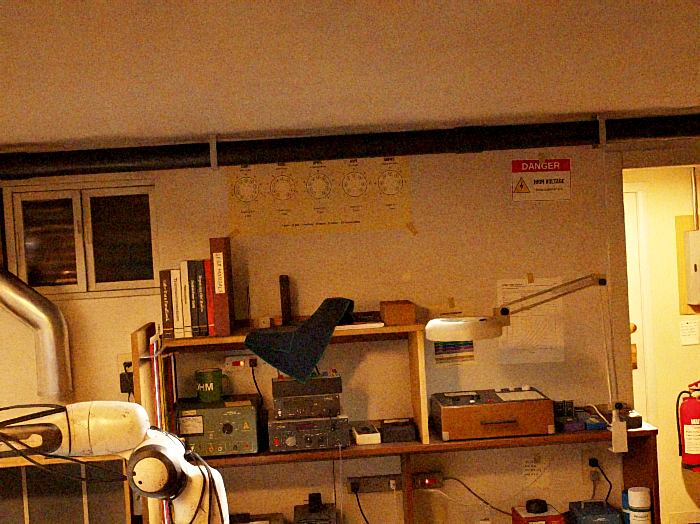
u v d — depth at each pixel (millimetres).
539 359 3439
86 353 3366
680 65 2264
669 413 6021
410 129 3397
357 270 3402
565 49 1953
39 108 2349
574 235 3434
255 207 3378
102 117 2587
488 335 2781
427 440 3126
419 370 3119
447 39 1771
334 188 3388
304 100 2487
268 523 3220
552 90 2579
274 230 3383
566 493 3457
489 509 3446
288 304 3286
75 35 1551
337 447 3116
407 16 1555
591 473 3435
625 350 3444
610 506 3304
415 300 3414
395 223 3402
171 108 2489
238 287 3384
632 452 3337
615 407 3147
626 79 2449
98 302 3363
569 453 3454
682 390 6021
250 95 2339
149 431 2132
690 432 5869
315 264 3394
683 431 5903
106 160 3157
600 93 2704
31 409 3363
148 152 3166
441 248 3413
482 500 3427
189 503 2097
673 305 6004
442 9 1519
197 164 3185
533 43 1864
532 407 3137
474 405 3133
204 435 3093
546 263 3432
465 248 3417
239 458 3086
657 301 5998
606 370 3452
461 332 2765
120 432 2088
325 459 3382
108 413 2096
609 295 3445
